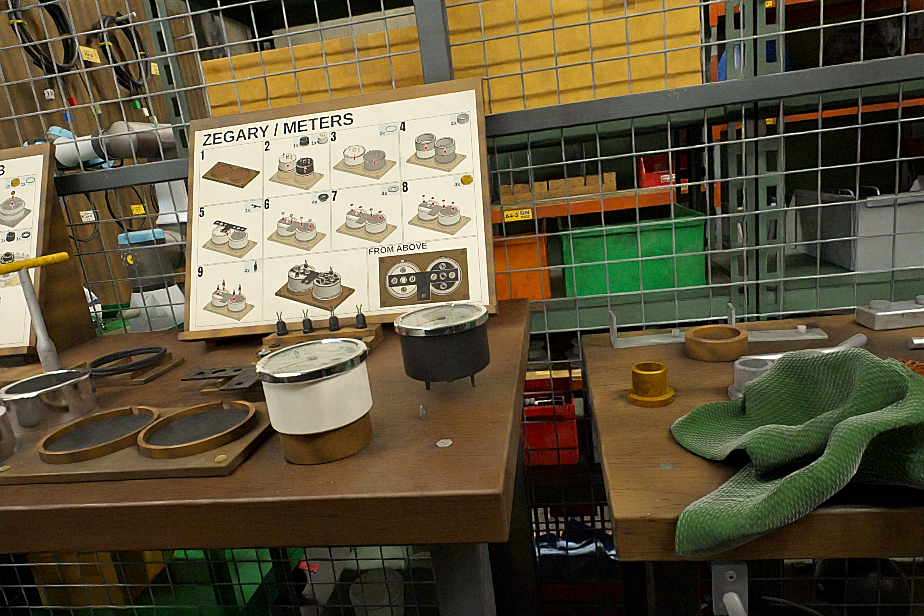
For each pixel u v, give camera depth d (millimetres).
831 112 2137
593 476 969
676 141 1224
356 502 395
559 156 2791
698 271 983
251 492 415
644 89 870
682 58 853
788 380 507
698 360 716
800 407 494
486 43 885
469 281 756
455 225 773
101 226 1807
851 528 411
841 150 2616
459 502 384
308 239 807
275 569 1162
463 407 515
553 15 813
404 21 2739
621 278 1004
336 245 798
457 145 791
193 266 833
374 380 612
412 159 800
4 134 1511
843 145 2610
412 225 784
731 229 885
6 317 875
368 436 468
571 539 1433
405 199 792
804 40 2532
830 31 2510
